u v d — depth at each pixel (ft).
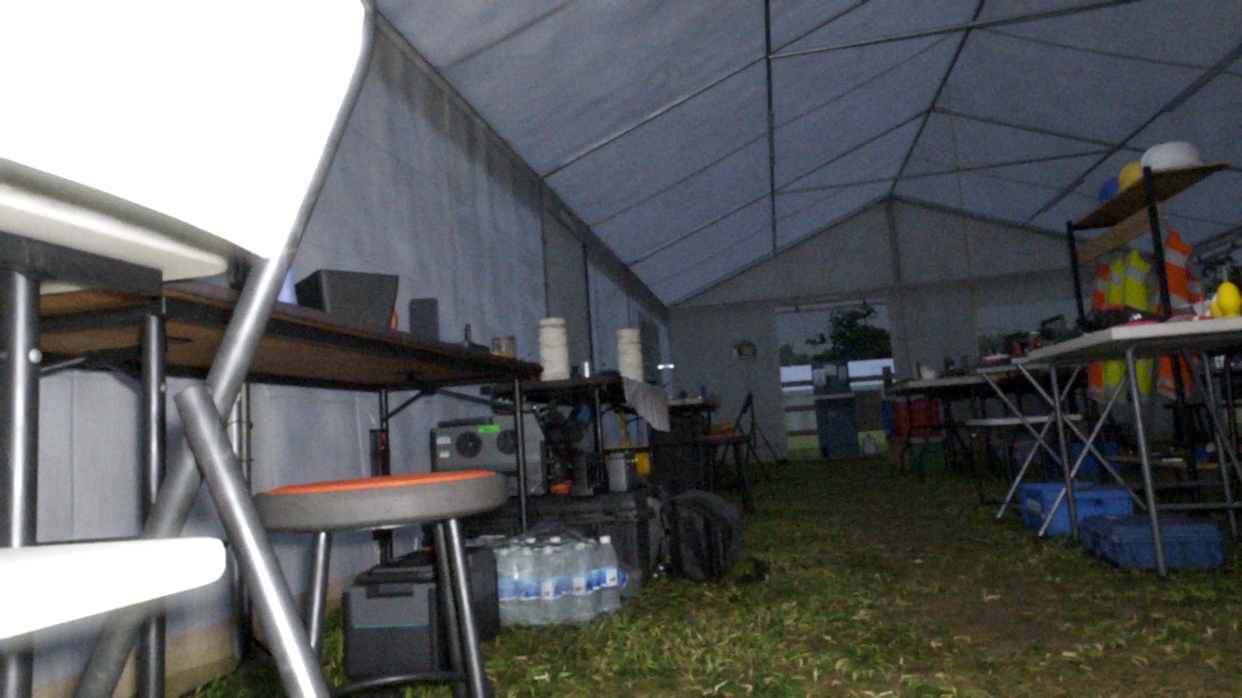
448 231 11.948
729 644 6.238
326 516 3.133
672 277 31.706
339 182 9.016
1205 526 7.865
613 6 12.691
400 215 10.419
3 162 2.031
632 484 9.086
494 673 5.786
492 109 14.078
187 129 1.363
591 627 6.991
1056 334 12.073
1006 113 24.677
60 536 5.225
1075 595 6.999
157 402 3.593
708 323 35.943
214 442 1.675
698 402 20.140
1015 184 29.830
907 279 34.627
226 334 1.776
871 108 23.202
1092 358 9.712
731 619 7.044
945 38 20.722
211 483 1.655
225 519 1.638
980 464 25.585
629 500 8.724
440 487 3.266
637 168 19.464
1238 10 17.169
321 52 1.629
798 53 16.323
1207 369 9.480
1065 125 24.345
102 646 1.777
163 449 3.594
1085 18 18.802
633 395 11.645
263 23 1.432
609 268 23.889
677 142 19.077
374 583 6.037
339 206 8.960
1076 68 20.958
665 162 19.878
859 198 33.586
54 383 5.276
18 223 2.189
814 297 35.174
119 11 1.172
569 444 10.364
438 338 7.278
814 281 35.376
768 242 33.773
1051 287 33.419
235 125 1.465
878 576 8.281
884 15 17.709
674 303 36.300
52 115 1.146
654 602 7.743
